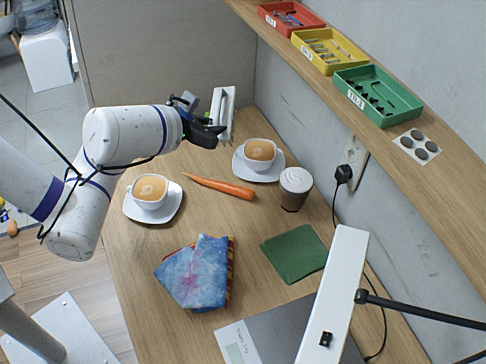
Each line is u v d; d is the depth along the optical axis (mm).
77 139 2389
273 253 906
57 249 618
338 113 579
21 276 1708
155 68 1087
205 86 1213
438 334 701
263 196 1028
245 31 1116
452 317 424
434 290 694
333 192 1002
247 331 740
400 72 636
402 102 587
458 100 527
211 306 772
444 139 535
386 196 786
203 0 984
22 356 1417
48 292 1666
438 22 510
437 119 568
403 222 751
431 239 676
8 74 2964
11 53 3233
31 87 2807
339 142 907
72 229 592
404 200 731
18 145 2344
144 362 719
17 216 1956
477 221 430
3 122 2510
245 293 840
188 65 1128
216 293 779
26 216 1960
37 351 1267
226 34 1098
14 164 549
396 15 592
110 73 1035
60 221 594
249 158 1036
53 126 2476
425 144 517
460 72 505
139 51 1023
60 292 1673
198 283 802
